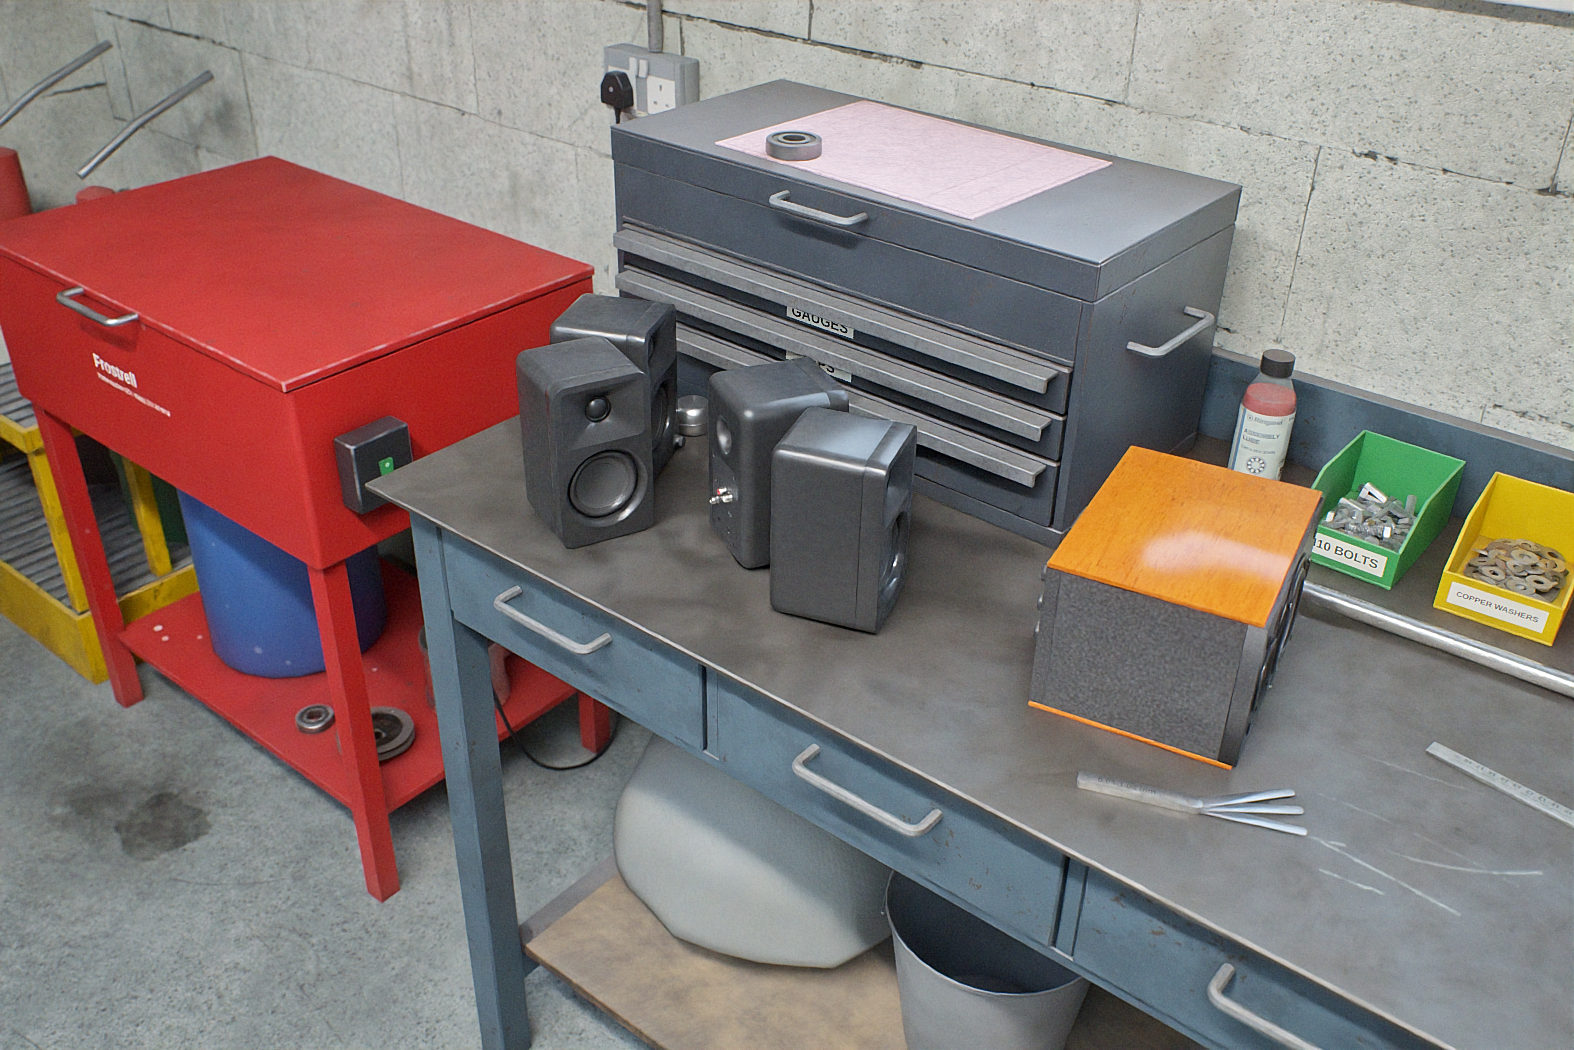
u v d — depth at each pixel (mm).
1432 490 1481
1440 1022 938
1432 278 1468
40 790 2409
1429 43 1382
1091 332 1306
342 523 1873
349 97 2515
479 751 1681
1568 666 1279
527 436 1416
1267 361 1476
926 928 1791
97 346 2029
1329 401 1539
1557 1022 940
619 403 1368
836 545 1254
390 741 2270
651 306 1491
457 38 2273
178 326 1861
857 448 1230
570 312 1472
